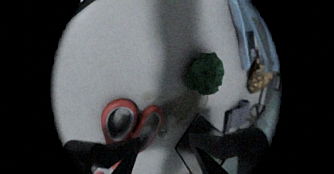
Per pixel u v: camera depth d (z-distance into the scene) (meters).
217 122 0.233
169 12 0.105
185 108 0.165
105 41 0.088
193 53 0.137
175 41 0.120
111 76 0.101
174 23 0.112
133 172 0.162
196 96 0.168
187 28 0.121
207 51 0.147
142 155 0.157
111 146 0.068
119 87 0.108
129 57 0.103
